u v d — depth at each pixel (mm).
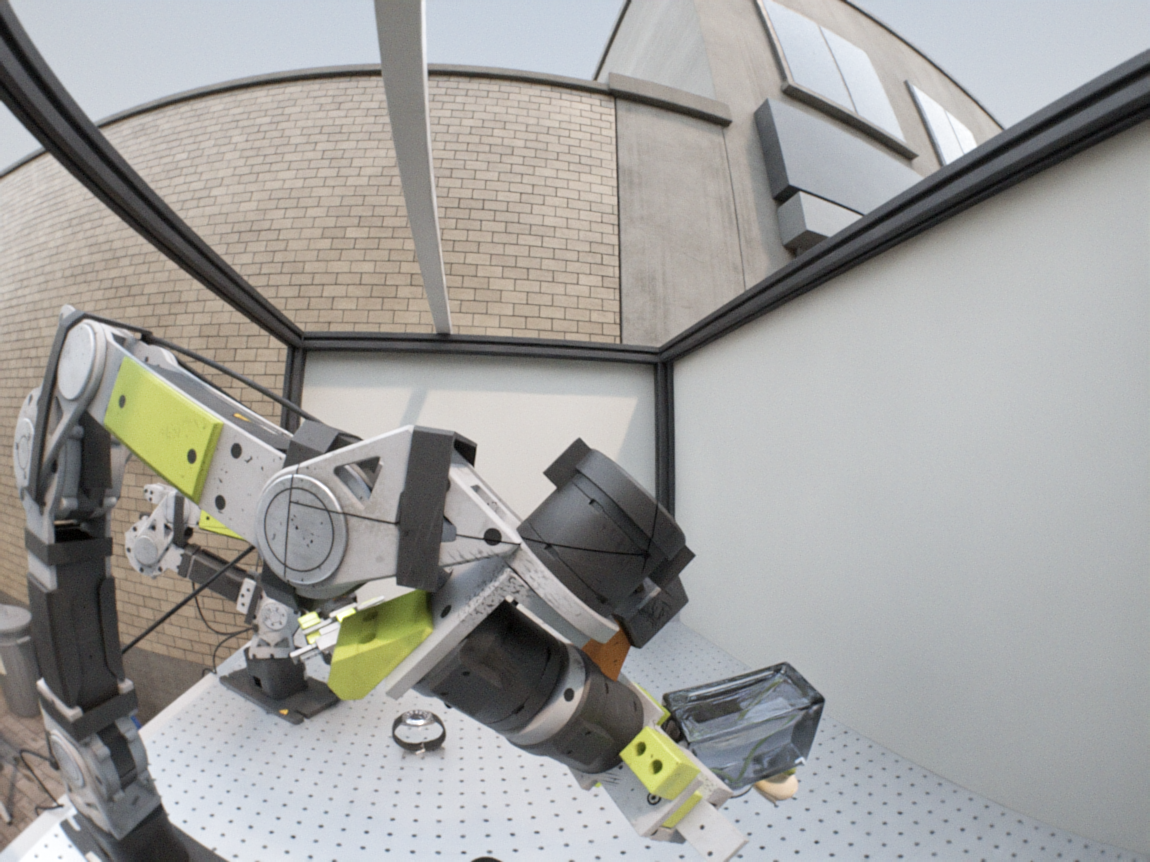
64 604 123
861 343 537
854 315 547
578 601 163
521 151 1733
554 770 451
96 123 1035
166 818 145
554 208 1745
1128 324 181
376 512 151
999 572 315
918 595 417
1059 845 105
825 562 588
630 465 1131
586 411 1116
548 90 1803
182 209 1287
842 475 570
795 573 652
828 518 591
